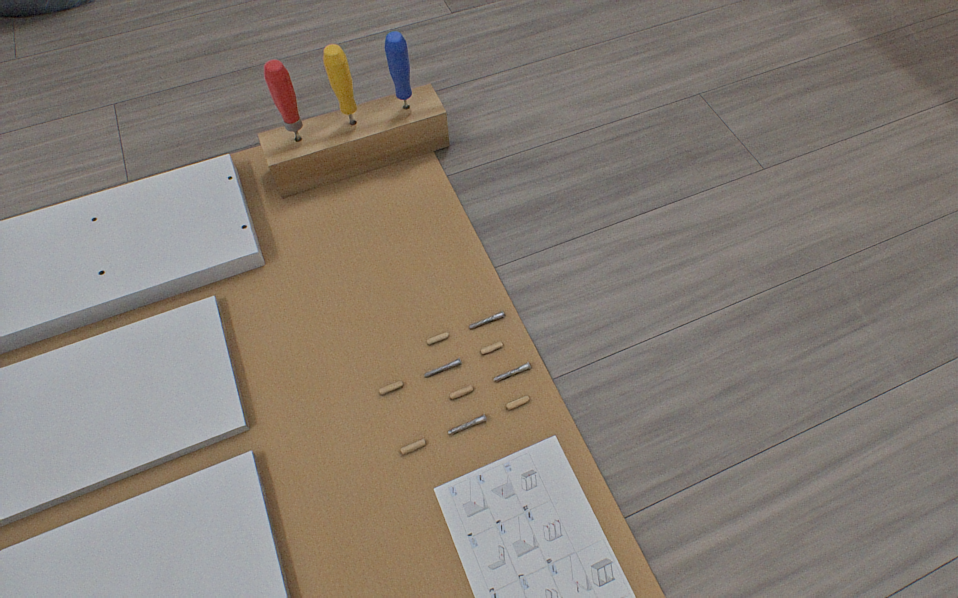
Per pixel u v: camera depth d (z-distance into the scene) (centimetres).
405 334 84.8
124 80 110.7
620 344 84.7
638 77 112.0
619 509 73.3
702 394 81.1
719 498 74.4
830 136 104.9
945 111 108.1
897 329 86.2
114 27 118.2
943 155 102.8
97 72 111.7
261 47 115.5
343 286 88.7
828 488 75.1
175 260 86.8
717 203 97.3
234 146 102.8
